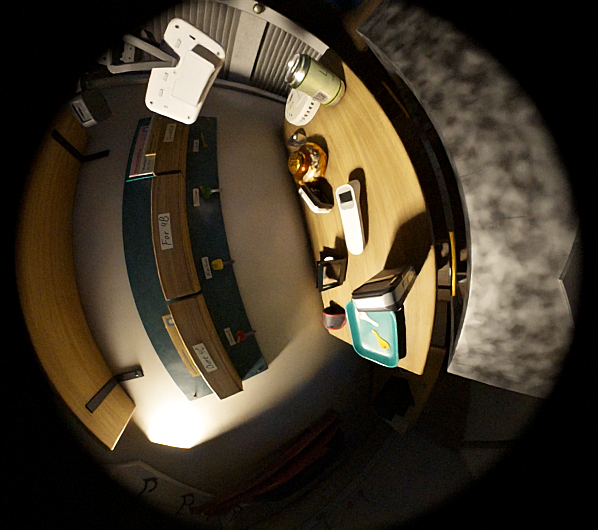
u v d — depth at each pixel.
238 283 0.290
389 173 0.153
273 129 0.357
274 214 0.350
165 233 0.171
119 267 0.142
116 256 0.138
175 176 0.175
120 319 0.132
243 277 0.297
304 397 0.364
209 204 0.248
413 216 0.145
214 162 0.249
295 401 0.343
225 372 0.208
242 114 0.291
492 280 0.081
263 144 0.336
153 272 0.181
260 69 0.254
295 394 0.346
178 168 0.177
